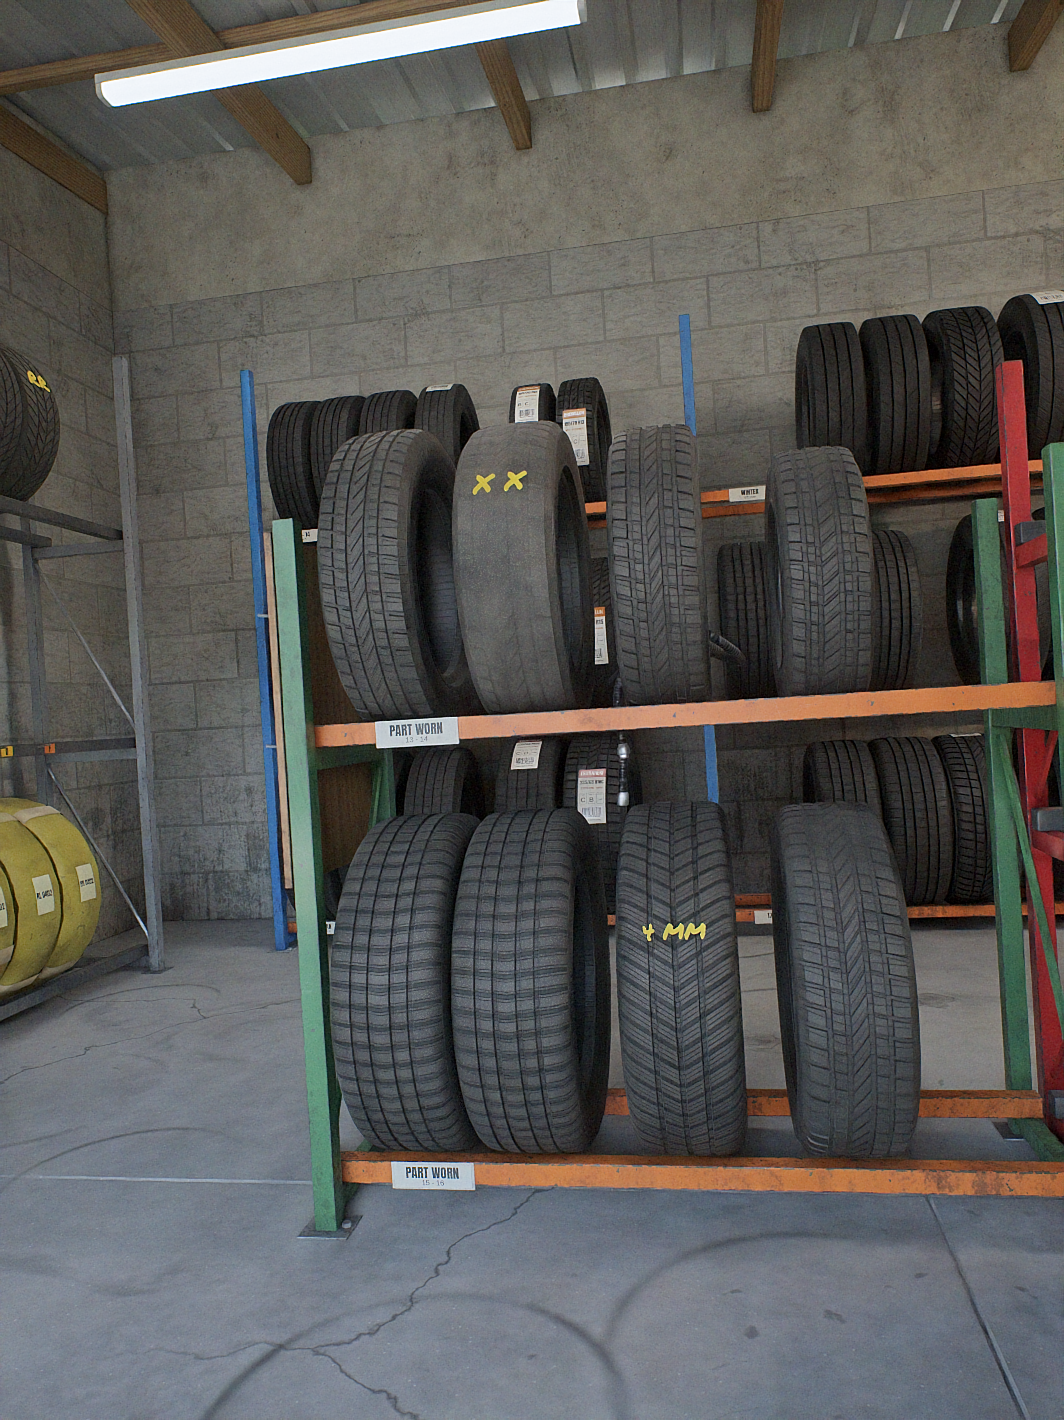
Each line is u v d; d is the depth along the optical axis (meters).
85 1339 1.445
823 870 1.574
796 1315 1.399
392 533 1.614
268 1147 2.070
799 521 1.563
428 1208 1.770
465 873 1.682
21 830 3.003
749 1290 1.465
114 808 4.451
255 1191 1.876
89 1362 1.391
